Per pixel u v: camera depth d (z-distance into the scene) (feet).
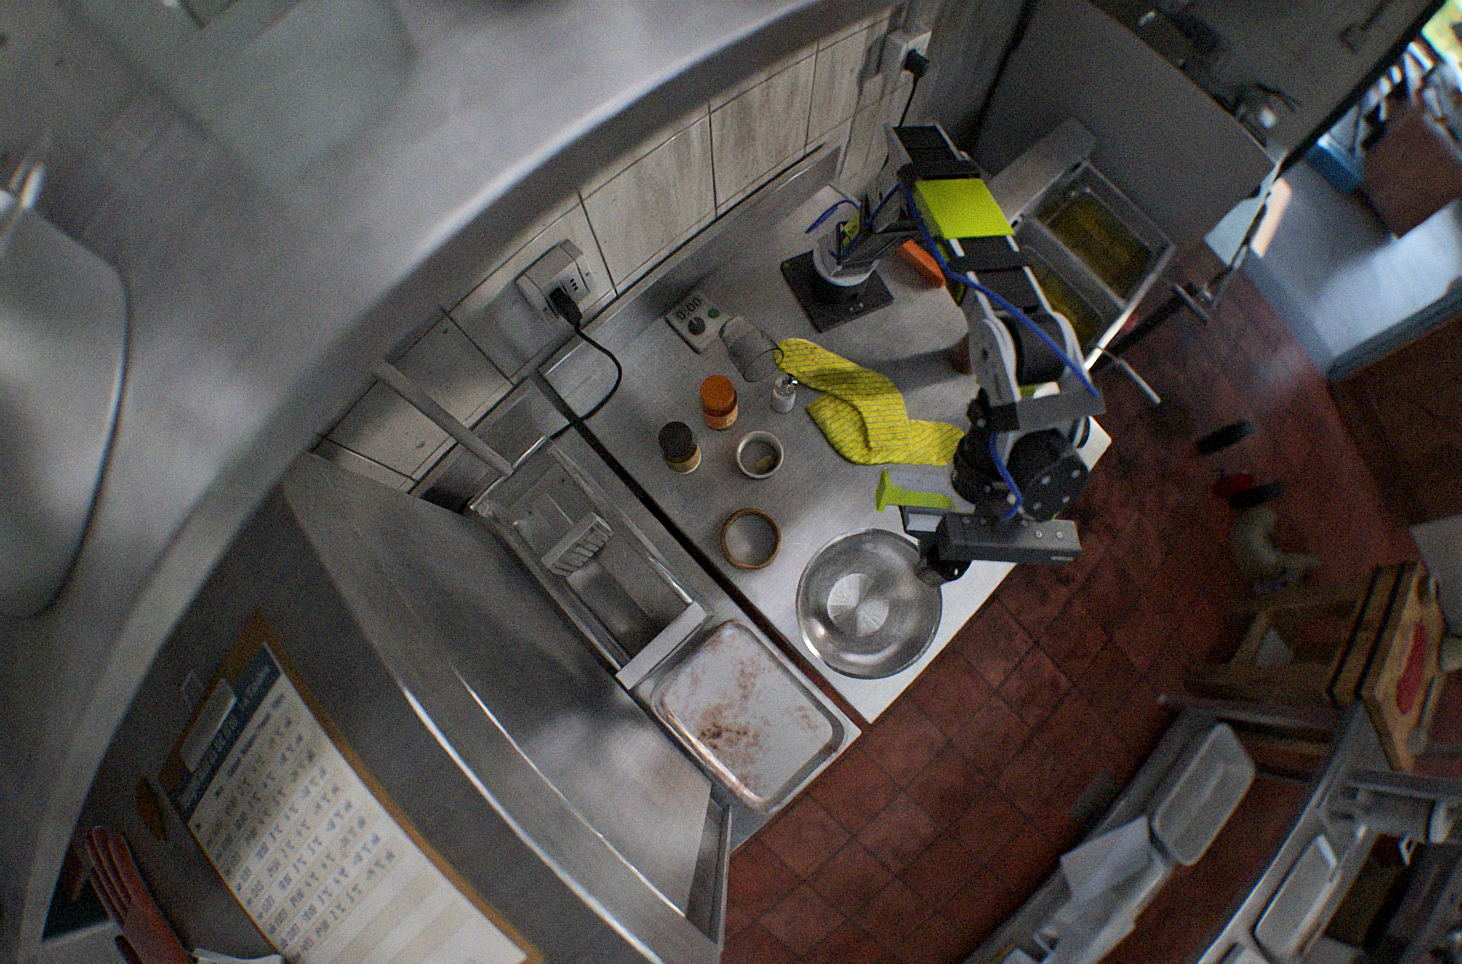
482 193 0.574
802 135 2.788
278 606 1.127
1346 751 2.597
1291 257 6.722
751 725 2.704
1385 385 5.099
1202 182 2.937
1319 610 4.097
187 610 1.119
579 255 2.127
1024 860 5.182
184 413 0.529
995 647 5.637
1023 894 5.104
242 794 1.017
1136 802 4.664
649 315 3.009
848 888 5.168
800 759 2.672
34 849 0.379
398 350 1.911
